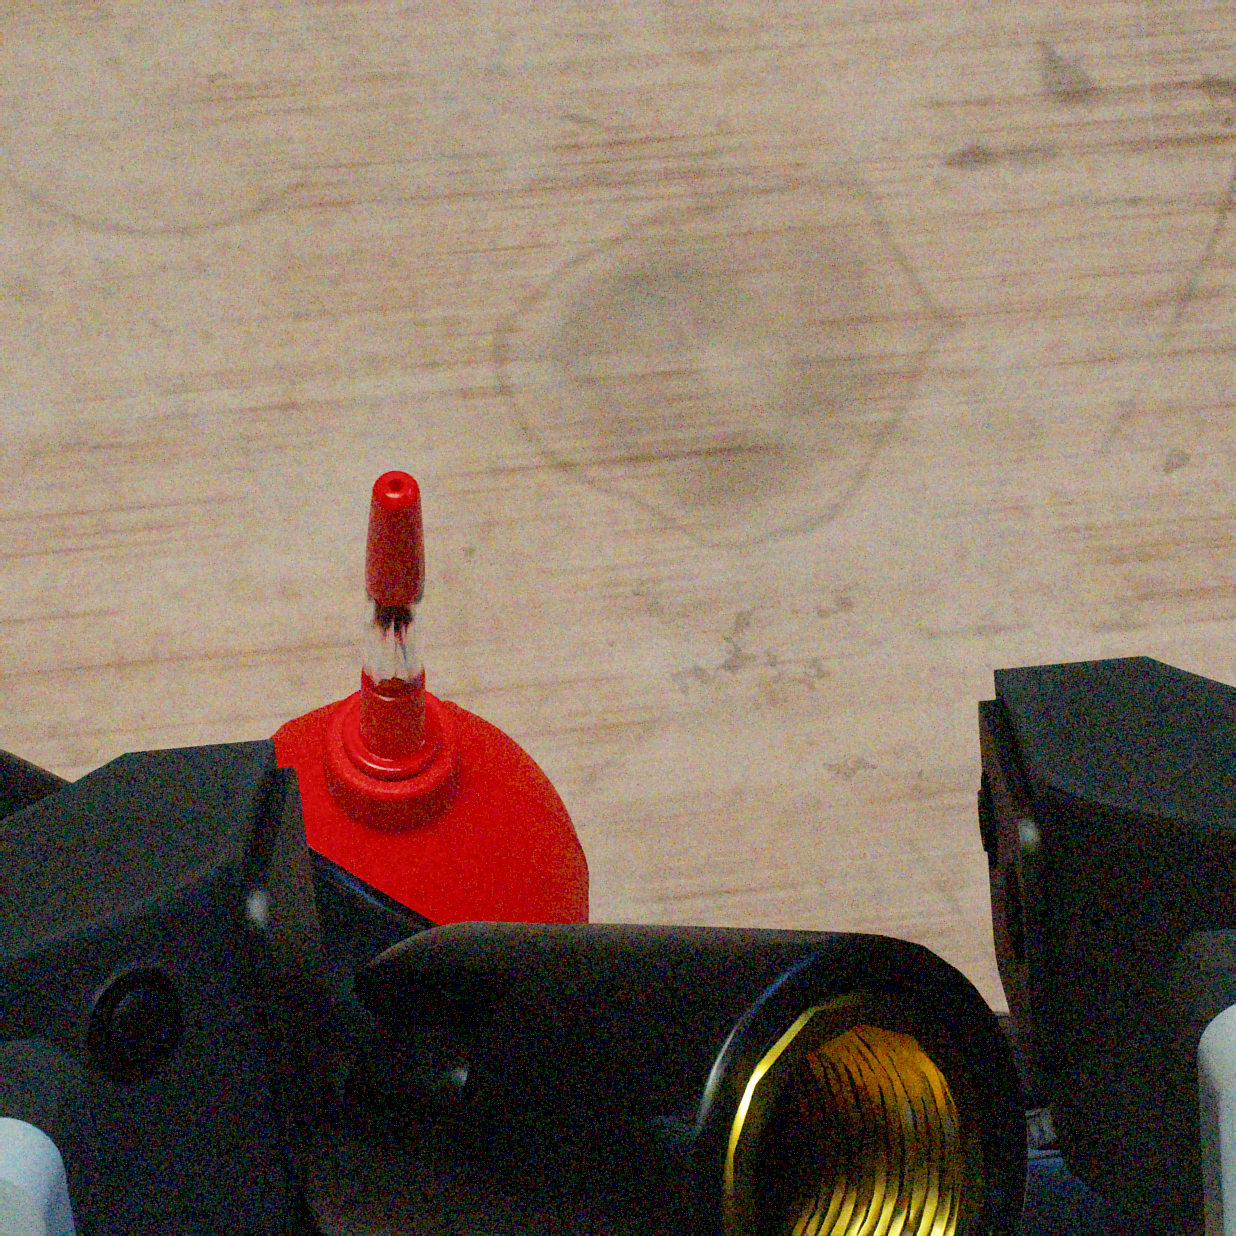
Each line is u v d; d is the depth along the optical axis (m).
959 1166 0.169
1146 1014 0.159
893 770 0.583
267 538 0.599
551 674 0.588
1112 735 0.167
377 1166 0.174
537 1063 0.166
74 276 0.627
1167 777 0.159
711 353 0.629
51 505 0.600
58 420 0.610
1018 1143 0.171
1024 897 0.164
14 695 0.578
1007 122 0.665
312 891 0.183
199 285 0.628
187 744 0.575
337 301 0.629
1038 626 0.601
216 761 0.178
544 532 0.604
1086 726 0.169
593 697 0.586
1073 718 0.170
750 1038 0.158
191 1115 0.160
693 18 0.673
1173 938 0.156
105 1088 0.156
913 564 0.606
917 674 0.594
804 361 0.629
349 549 0.599
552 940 0.175
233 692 0.582
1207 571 0.610
